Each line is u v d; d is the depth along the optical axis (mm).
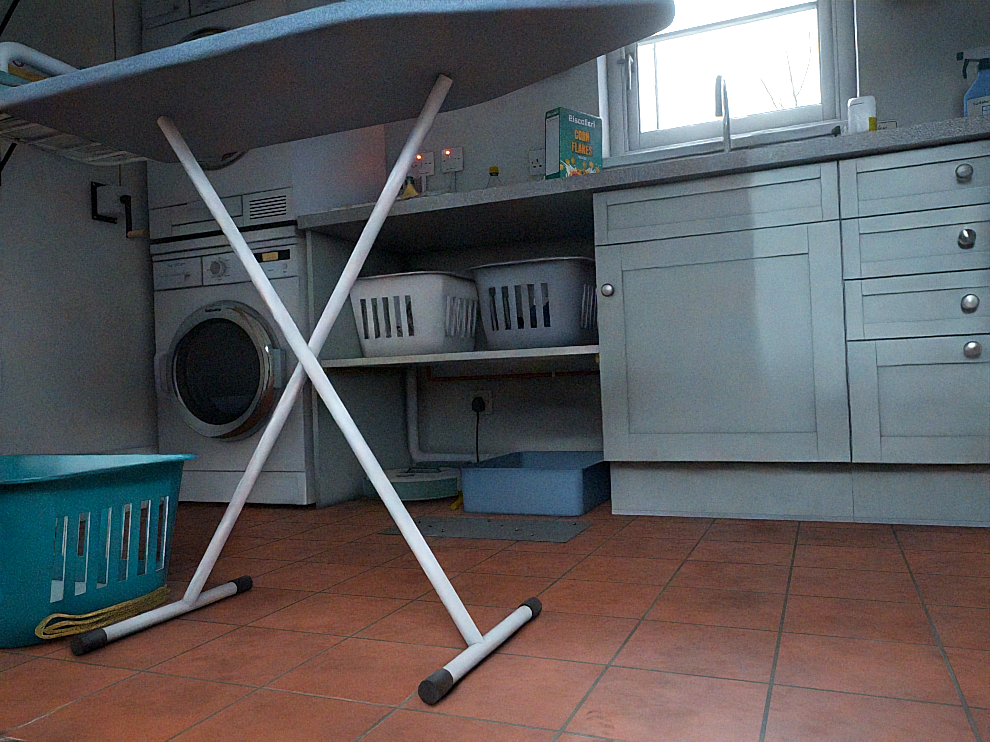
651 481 2079
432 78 1155
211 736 857
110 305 2529
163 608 1287
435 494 2416
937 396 1768
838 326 1841
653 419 2020
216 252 2543
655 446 2010
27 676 1069
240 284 2506
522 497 2160
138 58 1098
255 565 1676
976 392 1739
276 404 2460
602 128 2696
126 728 888
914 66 2295
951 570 1420
